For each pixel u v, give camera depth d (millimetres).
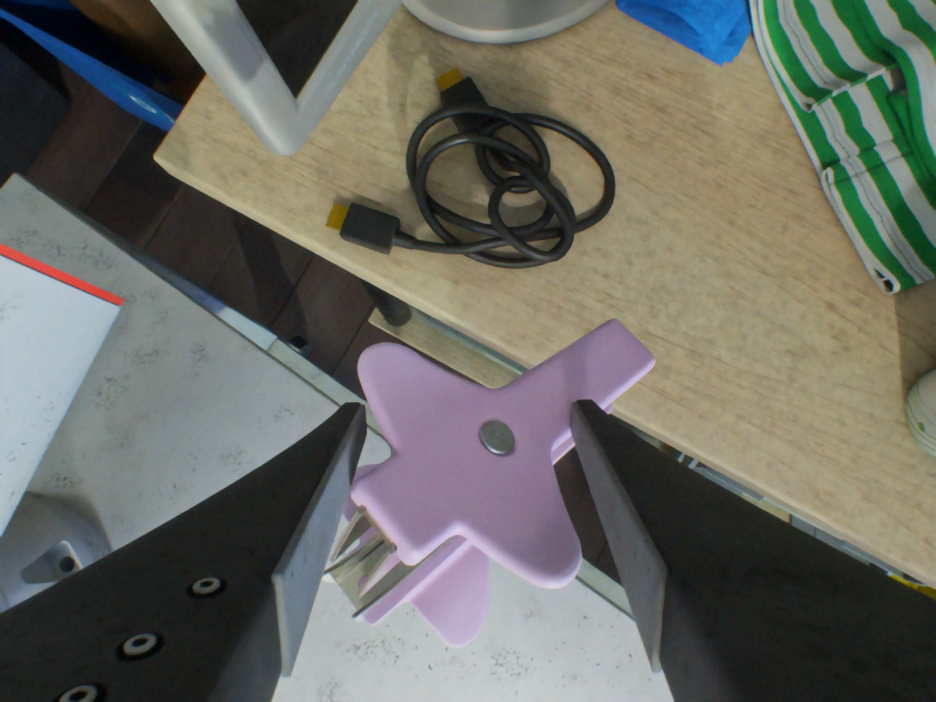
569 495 1098
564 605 405
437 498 133
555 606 405
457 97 394
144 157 1189
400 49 412
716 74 407
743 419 377
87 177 1184
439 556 189
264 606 81
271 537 92
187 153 403
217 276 1156
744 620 73
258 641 78
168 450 421
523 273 391
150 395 426
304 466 117
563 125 393
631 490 107
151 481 418
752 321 385
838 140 398
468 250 379
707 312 386
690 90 406
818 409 378
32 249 441
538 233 380
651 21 409
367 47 318
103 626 73
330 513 114
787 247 391
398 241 385
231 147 403
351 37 302
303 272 1156
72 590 80
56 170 1187
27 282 249
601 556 1083
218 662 68
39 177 1185
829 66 402
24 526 377
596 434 132
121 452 421
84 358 286
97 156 1190
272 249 1162
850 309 386
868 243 385
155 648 69
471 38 404
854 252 390
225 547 89
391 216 385
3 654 68
